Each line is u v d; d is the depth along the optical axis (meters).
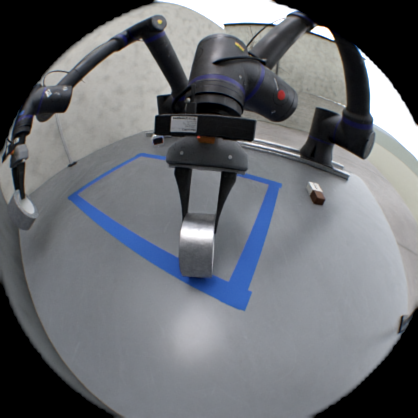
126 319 0.201
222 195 0.226
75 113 0.657
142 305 0.224
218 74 0.156
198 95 0.171
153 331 0.193
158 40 0.367
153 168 0.606
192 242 0.204
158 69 1.085
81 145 0.825
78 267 0.258
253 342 0.186
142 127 1.308
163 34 0.349
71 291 0.214
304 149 0.702
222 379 0.143
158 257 0.299
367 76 0.176
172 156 0.212
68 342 0.135
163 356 0.165
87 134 0.833
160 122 0.155
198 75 0.163
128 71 0.836
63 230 0.333
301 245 0.326
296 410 0.075
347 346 0.145
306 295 0.237
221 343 0.186
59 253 0.275
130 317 0.205
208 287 0.257
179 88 0.688
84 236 0.325
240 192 0.478
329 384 0.098
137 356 0.158
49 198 0.463
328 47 2.815
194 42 1.205
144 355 0.162
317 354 0.153
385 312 0.160
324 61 3.665
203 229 0.212
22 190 0.191
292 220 0.388
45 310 0.159
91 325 0.177
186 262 0.205
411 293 0.588
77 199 0.448
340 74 3.693
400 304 0.149
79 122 0.724
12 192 0.373
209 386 0.134
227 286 0.258
